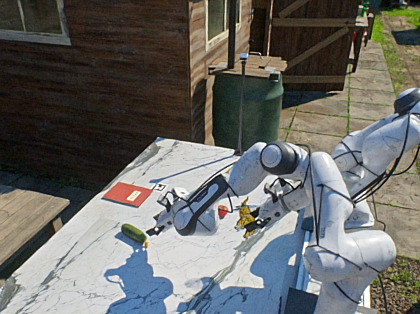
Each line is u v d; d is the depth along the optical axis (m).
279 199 1.265
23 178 3.326
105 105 2.814
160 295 1.331
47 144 3.211
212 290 1.352
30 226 1.637
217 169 2.098
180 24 2.331
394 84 5.756
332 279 0.930
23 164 3.437
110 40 2.542
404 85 5.588
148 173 2.056
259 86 2.459
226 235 1.613
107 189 1.916
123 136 2.900
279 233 1.627
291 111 4.757
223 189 1.191
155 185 1.951
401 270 2.406
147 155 2.235
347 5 4.800
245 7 3.581
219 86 2.568
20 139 3.291
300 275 1.364
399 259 2.481
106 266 1.451
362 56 7.271
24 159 3.403
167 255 1.505
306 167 1.053
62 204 1.780
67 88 2.853
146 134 2.821
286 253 1.519
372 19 8.400
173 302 1.304
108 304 1.295
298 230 1.645
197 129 2.806
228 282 1.385
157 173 2.056
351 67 6.577
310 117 4.589
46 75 2.863
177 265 1.458
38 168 3.395
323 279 0.927
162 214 1.464
